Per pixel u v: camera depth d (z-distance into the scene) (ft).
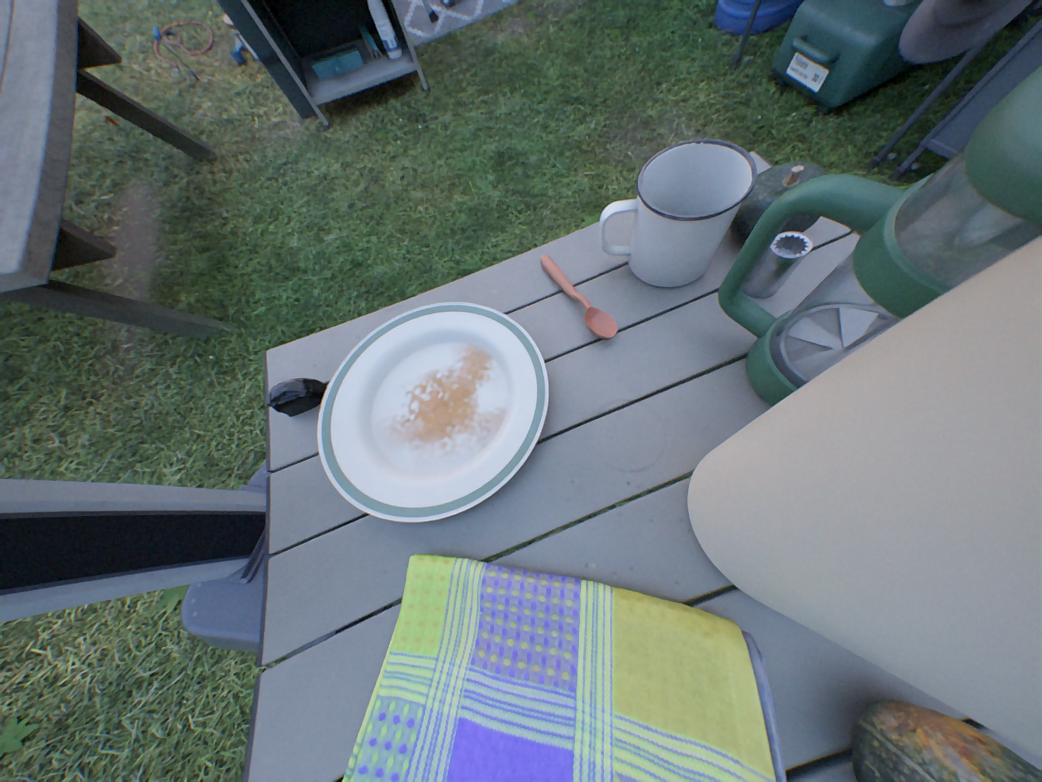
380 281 4.433
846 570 0.326
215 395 4.123
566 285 1.100
